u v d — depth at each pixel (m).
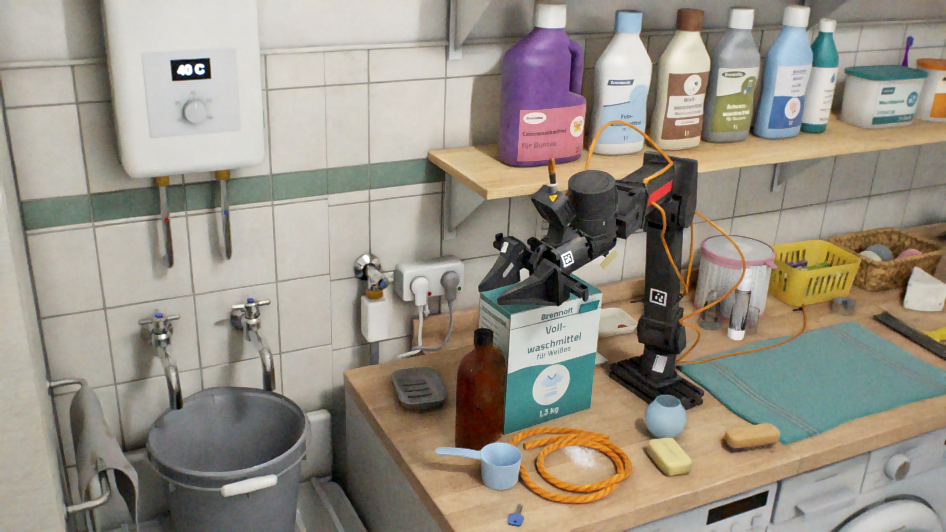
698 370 1.817
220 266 1.667
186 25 1.377
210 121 1.446
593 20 1.822
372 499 1.739
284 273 1.729
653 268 1.577
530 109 1.629
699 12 1.722
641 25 1.876
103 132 1.490
